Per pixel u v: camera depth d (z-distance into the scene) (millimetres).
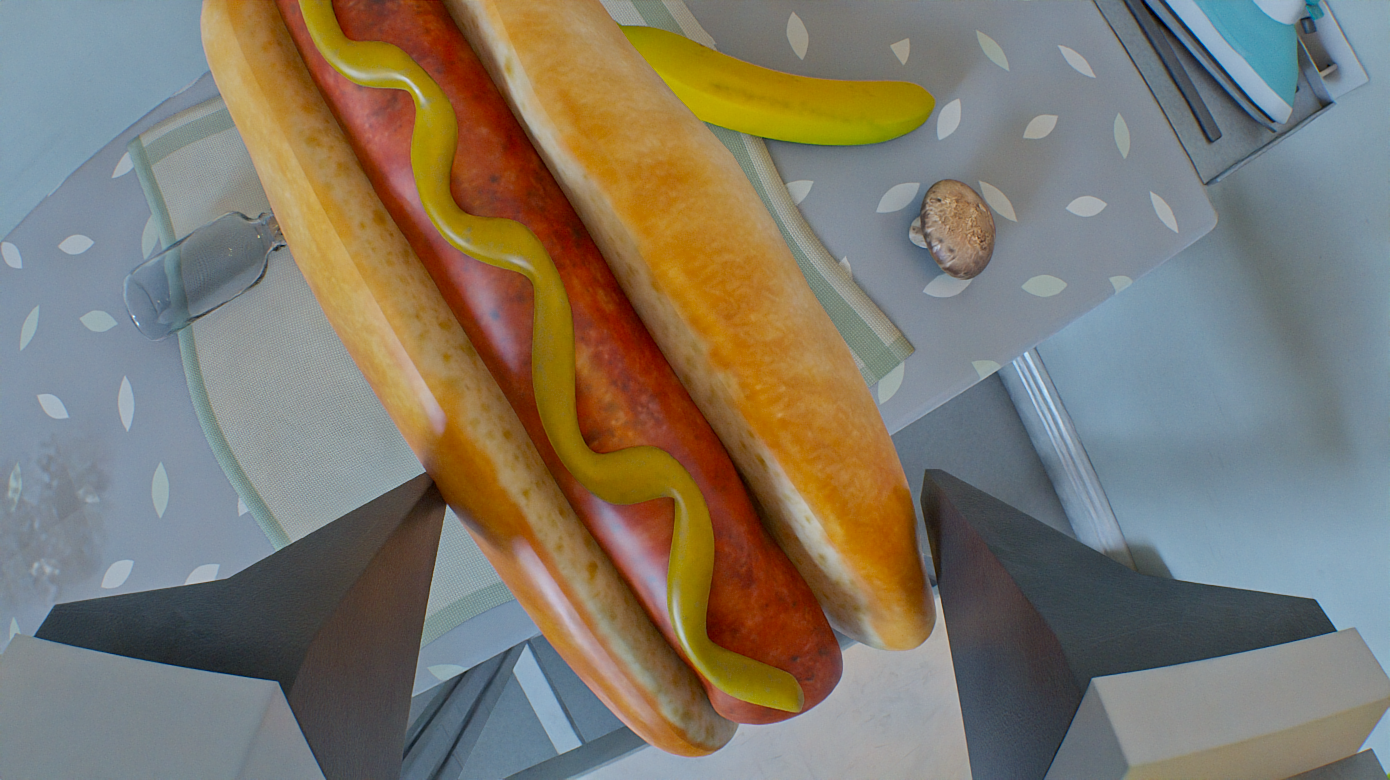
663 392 116
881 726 386
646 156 109
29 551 360
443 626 380
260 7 105
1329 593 750
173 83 586
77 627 75
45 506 364
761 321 114
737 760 379
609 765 374
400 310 109
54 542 363
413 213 110
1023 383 1266
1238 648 74
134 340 377
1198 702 66
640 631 122
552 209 113
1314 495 729
